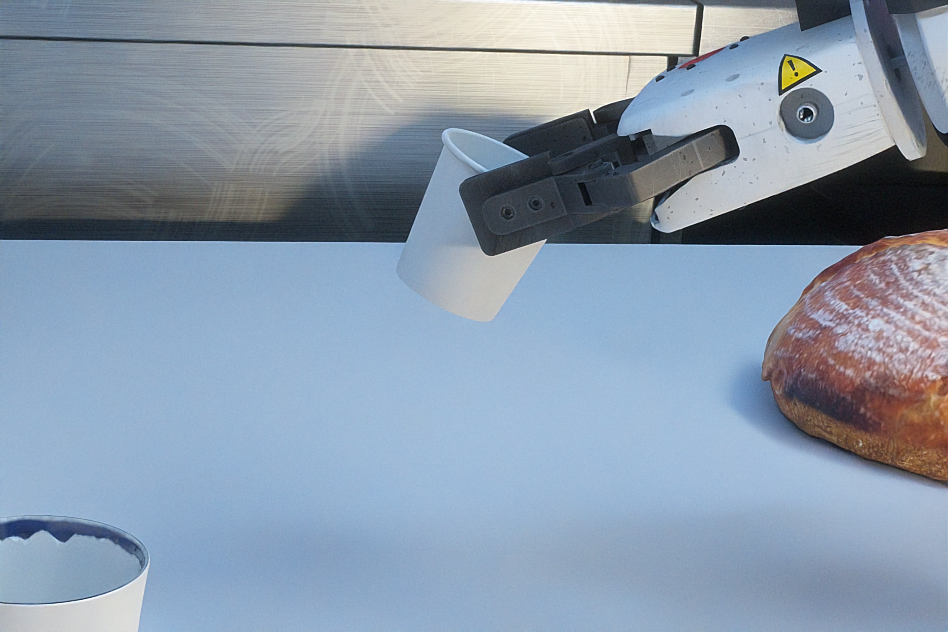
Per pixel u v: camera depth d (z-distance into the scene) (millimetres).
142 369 1311
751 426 1294
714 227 2328
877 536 1149
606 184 864
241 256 1549
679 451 1246
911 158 889
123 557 844
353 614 1015
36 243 1542
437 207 935
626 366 1381
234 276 1502
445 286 938
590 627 1021
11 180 1636
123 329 1379
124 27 1619
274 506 1129
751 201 877
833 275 1326
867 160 2507
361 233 1710
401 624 1009
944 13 844
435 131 1701
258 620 1002
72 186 1648
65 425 1215
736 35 1730
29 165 1636
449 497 1157
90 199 1654
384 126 1690
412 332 1415
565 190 892
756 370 1393
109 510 1109
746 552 1117
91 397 1260
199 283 1481
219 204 1678
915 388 1210
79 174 1647
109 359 1324
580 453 1232
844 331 1247
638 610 1042
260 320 1416
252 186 1680
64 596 859
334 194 1697
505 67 1699
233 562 1060
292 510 1126
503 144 973
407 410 1277
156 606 1008
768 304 1531
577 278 1557
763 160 868
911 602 1073
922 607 1069
